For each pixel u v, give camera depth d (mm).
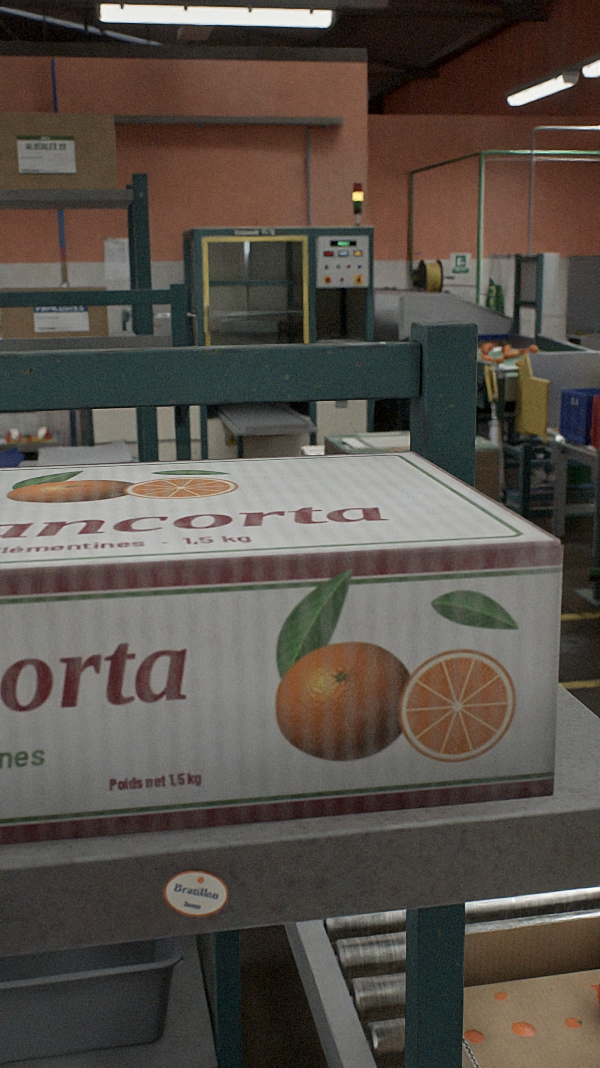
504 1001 1280
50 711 386
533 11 13827
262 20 6123
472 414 632
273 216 8601
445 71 17710
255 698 396
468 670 407
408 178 11600
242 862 371
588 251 12114
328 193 8639
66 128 3107
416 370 626
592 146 11875
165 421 7787
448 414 629
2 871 356
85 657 384
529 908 1602
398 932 1575
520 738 416
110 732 391
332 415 7999
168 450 7842
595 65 8784
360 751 407
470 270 11923
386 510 455
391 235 11695
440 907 697
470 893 389
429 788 415
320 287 7705
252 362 608
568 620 5131
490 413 8559
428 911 696
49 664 382
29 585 375
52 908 362
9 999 1893
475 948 1324
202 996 2113
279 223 8621
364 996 1391
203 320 7689
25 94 8101
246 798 404
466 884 388
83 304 2274
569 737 476
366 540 407
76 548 400
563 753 461
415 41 16889
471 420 633
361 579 393
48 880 360
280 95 8420
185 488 505
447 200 11721
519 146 11736
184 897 369
